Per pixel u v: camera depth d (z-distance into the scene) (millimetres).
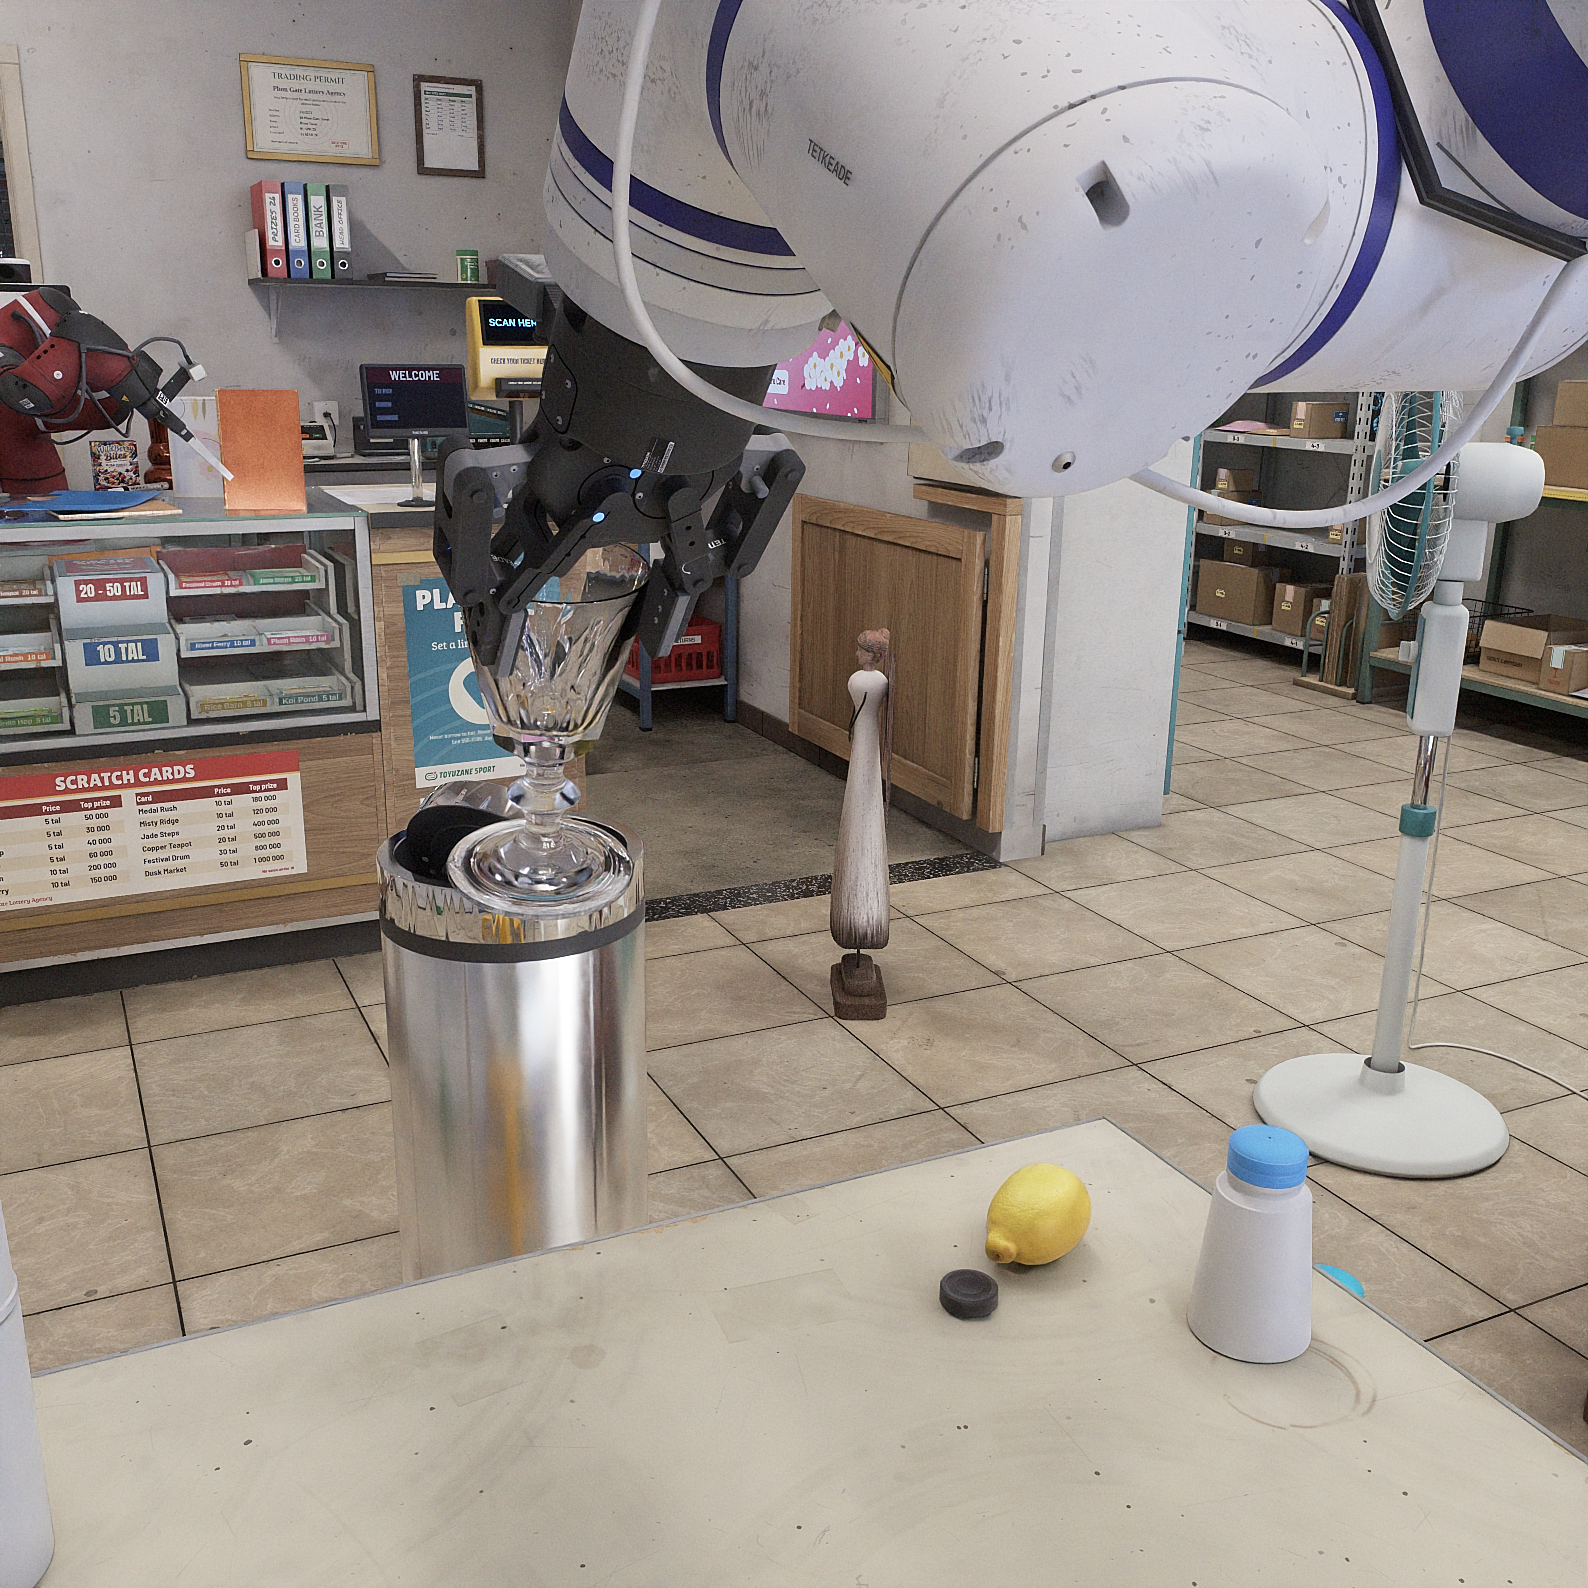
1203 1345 794
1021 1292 836
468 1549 653
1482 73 357
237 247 5598
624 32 417
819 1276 847
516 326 3044
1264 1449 720
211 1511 672
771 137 363
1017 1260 846
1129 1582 641
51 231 5335
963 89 317
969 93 316
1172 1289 840
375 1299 821
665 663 5299
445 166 5826
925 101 322
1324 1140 2450
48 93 5228
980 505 3653
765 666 4945
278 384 5777
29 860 2855
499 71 5827
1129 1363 779
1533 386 5522
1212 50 321
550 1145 1728
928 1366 774
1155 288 324
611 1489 689
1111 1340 797
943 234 316
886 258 331
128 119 5348
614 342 488
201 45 5385
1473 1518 679
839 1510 678
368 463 5527
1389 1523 676
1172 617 3969
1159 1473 703
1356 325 391
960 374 324
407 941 1684
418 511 2979
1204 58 315
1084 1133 1004
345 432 5924
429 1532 662
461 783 1715
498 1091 1697
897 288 330
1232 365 357
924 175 320
